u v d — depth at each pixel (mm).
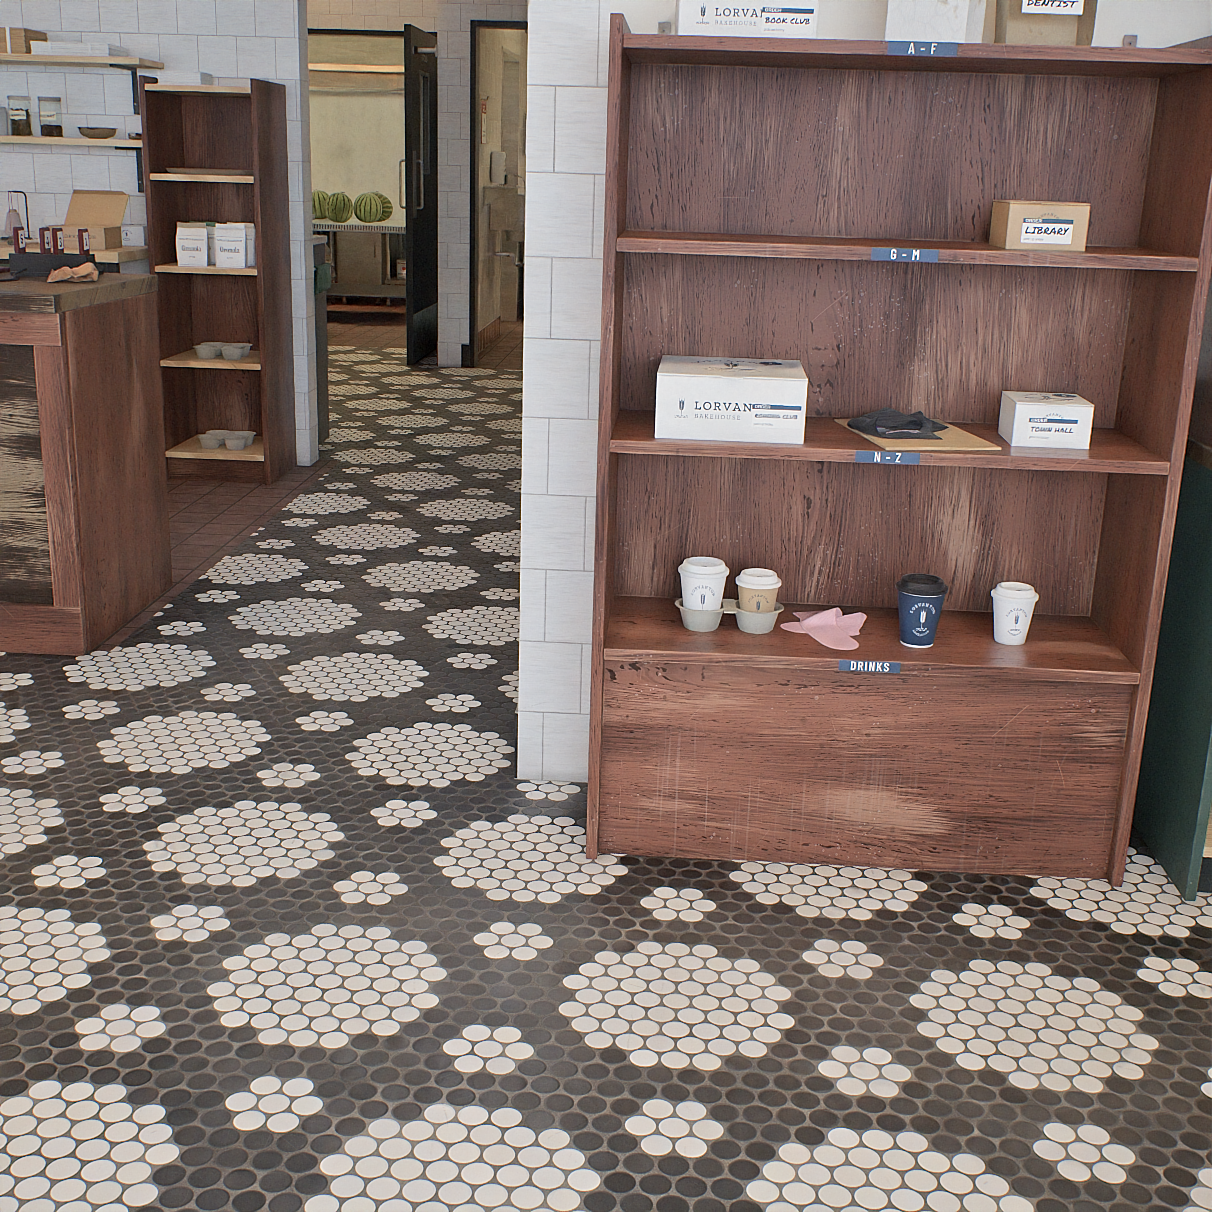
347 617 4190
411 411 7688
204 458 5828
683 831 2775
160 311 5706
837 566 2940
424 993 2306
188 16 5758
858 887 2694
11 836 2789
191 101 5837
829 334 2813
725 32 2433
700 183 2747
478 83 9009
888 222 2749
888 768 2716
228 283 6031
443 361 9392
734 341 2826
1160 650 2874
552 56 2710
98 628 3884
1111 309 2771
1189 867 2664
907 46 2339
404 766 3169
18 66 5846
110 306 3868
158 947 2415
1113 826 2725
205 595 4356
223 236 5650
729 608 2758
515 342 10832
